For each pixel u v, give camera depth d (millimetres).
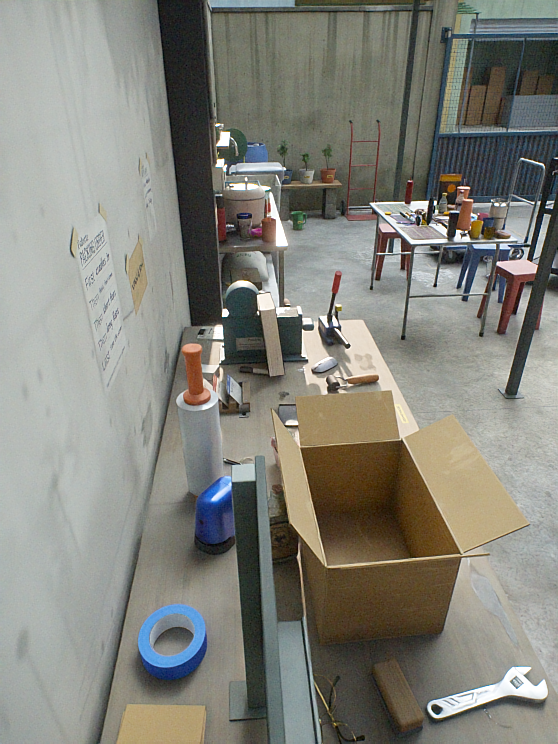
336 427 1086
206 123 1994
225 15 5966
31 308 629
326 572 810
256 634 718
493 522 834
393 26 6132
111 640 903
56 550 673
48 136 711
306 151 6778
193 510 1196
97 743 803
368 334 1992
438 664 879
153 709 796
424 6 6039
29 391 613
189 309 2374
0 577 524
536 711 813
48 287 686
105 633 870
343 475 1117
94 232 904
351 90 6449
